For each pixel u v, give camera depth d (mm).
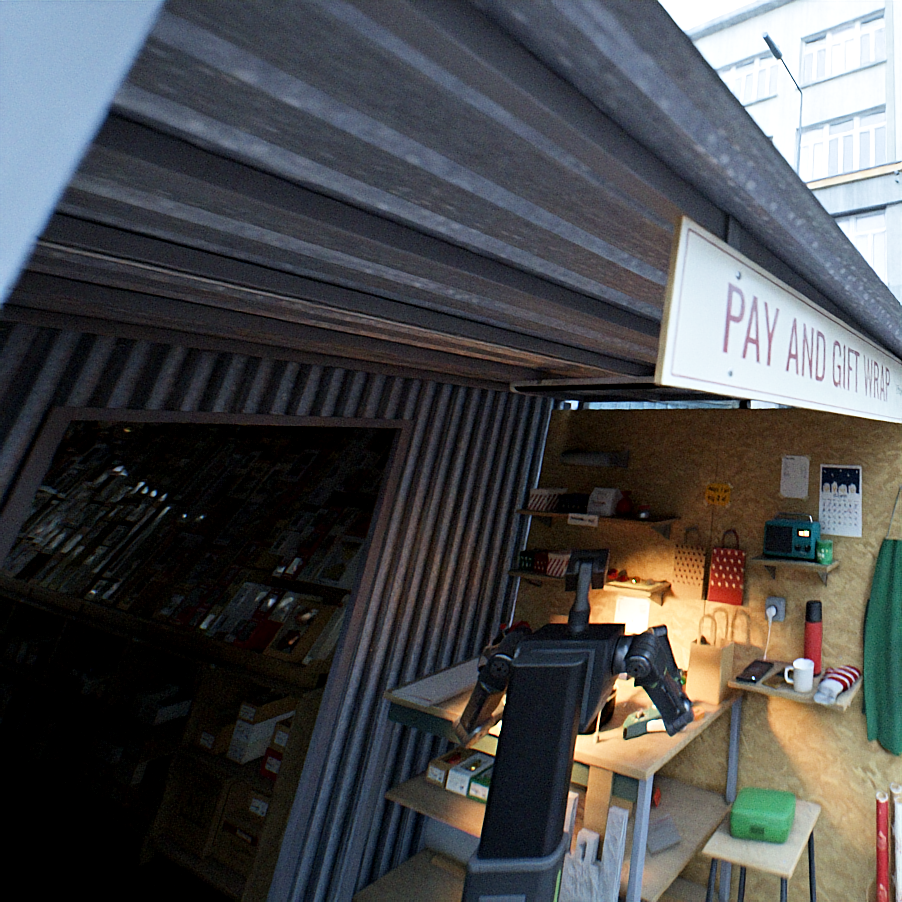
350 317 1386
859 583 2123
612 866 1531
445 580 2435
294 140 566
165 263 865
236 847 2149
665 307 550
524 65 421
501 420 2760
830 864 1876
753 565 2307
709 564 2384
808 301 913
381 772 2145
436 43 371
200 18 428
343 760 2036
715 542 2405
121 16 225
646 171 555
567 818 1624
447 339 1619
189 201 720
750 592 2276
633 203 694
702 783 2115
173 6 417
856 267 934
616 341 1585
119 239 822
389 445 3085
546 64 442
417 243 789
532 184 643
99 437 4499
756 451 2466
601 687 1472
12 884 2138
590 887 1534
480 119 519
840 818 1907
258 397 1886
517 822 1281
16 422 1432
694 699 2005
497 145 563
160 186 679
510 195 703
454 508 2501
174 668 2881
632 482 2668
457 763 2127
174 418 1697
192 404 1734
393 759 2178
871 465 2248
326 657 2281
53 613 3444
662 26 421
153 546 3166
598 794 1639
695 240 599
